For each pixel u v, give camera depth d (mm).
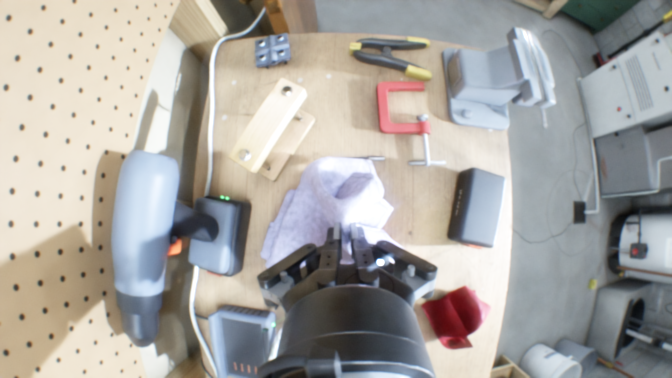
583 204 1269
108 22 133
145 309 161
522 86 295
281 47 374
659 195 939
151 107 365
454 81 361
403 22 1367
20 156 74
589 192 1262
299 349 78
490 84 327
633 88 792
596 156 1273
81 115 134
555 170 1277
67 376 82
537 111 1313
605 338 968
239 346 326
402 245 380
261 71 408
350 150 393
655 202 981
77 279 129
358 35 413
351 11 1376
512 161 1282
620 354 851
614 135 1058
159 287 179
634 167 903
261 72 407
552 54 1362
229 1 564
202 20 359
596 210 1233
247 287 374
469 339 363
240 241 349
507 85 310
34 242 87
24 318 61
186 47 434
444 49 397
